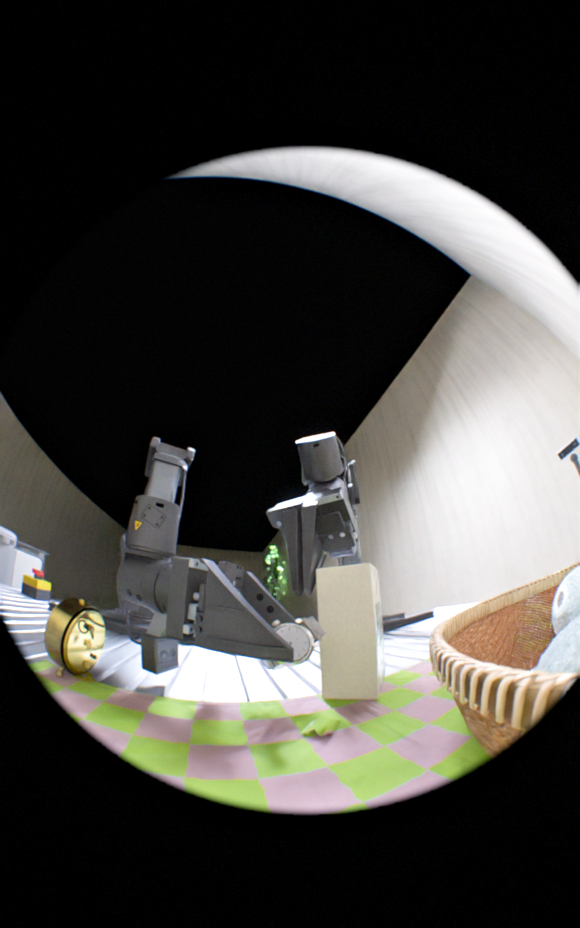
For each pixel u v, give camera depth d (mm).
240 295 1370
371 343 1810
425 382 1737
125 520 5983
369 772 55
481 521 1160
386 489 2185
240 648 141
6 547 293
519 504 923
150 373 1875
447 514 1438
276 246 1050
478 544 1152
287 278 1284
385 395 2330
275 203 753
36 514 2431
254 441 3029
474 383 1249
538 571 735
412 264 1120
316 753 79
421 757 57
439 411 1584
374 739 89
